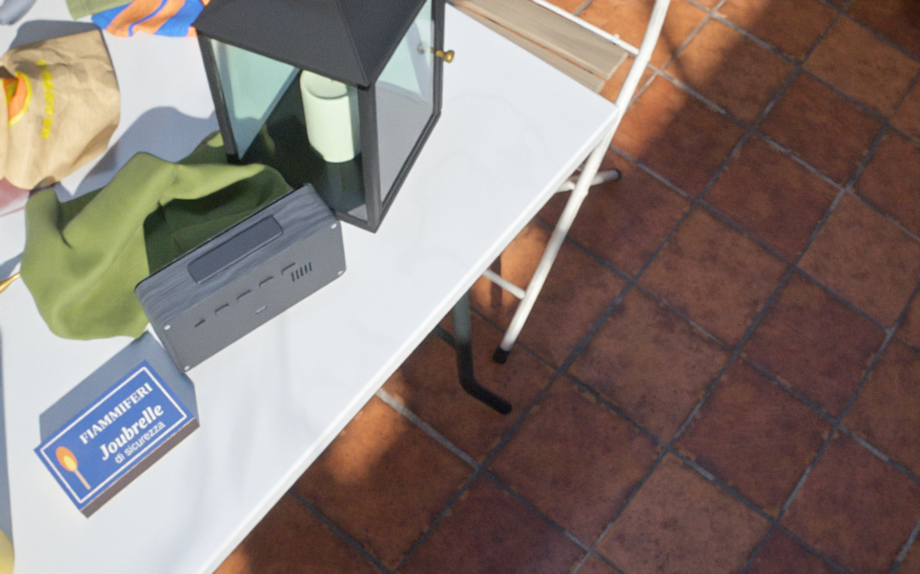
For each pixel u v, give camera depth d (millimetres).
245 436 803
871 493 1558
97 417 783
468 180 921
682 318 1697
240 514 774
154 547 758
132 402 790
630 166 1835
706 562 1504
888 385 1648
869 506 1548
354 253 883
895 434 1606
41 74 894
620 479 1565
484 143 940
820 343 1681
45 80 895
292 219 794
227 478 787
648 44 1370
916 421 1618
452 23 1008
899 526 1532
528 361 1653
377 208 863
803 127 1893
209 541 763
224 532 766
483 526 1525
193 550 759
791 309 1710
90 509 758
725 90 1927
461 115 954
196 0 986
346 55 715
